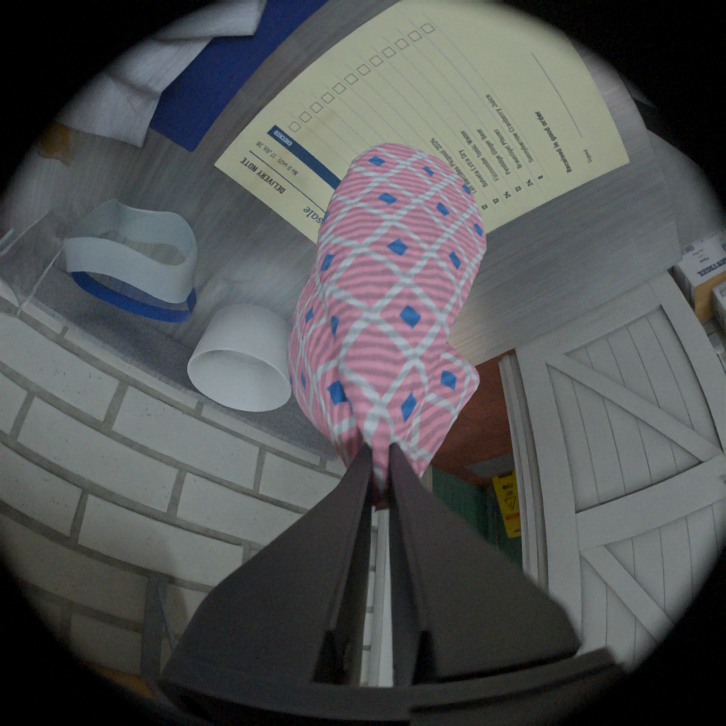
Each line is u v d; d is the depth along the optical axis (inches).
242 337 14.03
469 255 5.95
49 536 9.71
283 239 12.53
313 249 12.88
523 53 5.96
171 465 15.91
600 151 7.96
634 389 45.73
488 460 114.31
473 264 6.05
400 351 4.43
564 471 49.34
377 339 4.33
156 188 10.37
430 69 7.03
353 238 4.98
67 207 10.27
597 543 39.40
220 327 14.41
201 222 11.81
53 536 9.87
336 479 23.26
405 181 5.65
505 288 13.66
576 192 9.57
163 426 16.22
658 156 29.99
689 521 29.67
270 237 12.46
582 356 56.14
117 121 7.65
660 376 42.47
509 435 99.68
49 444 11.27
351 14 5.69
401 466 3.50
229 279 14.18
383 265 4.77
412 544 2.27
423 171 6.00
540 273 12.77
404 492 2.99
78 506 11.45
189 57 6.28
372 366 4.16
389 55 6.78
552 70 6.16
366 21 5.88
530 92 7.02
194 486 16.21
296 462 21.73
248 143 9.25
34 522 9.39
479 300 14.35
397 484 3.18
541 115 7.57
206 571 14.61
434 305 4.87
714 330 41.24
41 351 12.16
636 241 10.47
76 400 13.09
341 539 2.35
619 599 32.47
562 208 10.23
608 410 48.29
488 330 15.75
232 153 9.51
